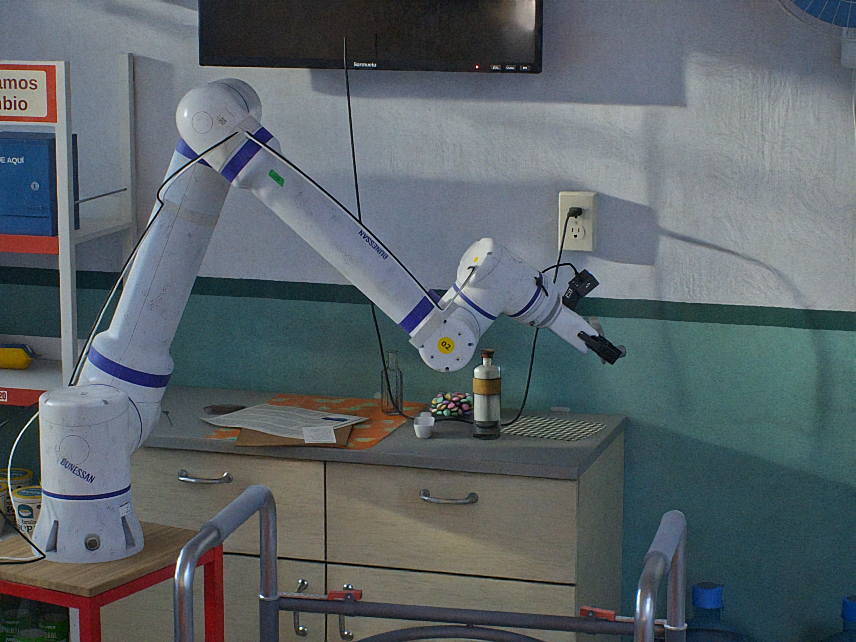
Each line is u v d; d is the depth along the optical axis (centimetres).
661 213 431.6
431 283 448.3
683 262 432.0
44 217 438.2
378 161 447.0
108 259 469.0
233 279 461.2
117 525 381.3
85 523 378.8
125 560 380.2
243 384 464.7
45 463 380.5
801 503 433.4
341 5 433.9
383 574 415.8
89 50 461.7
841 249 422.3
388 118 444.8
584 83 431.6
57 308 474.7
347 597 317.3
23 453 483.4
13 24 465.9
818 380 428.1
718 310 431.6
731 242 428.4
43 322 476.3
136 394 395.0
